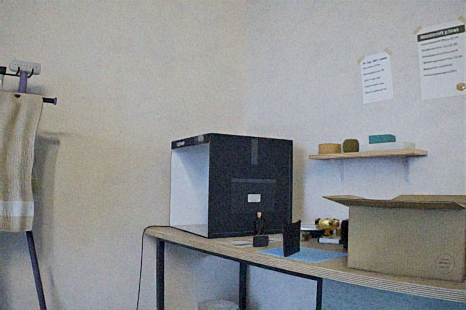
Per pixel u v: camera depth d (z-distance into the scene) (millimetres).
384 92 1545
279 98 2032
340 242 1353
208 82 2087
